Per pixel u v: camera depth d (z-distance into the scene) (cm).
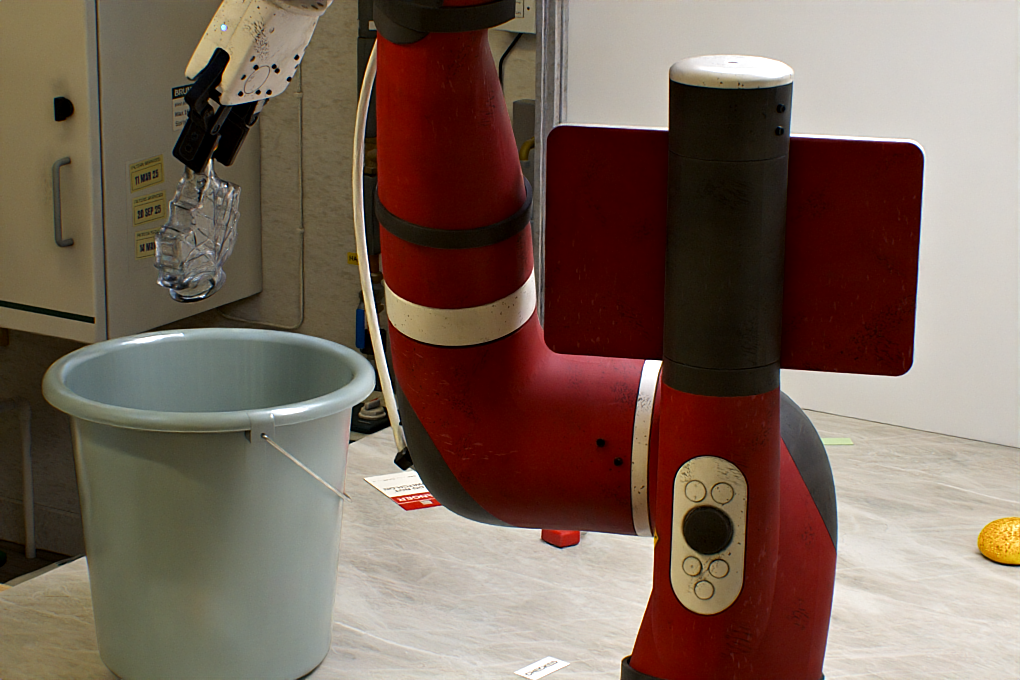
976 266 288.7
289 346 232.1
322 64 451.8
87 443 215.1
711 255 166.2
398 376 180.4
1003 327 288.5
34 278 435.8
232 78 206.0
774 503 171.9
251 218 463.7
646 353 174.8
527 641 232.6
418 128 166.4
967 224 288.1
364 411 430.3
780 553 173.7
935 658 229.8
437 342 175.5
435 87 164.3
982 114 284.3
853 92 292.3
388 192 171.4
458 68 163.6
